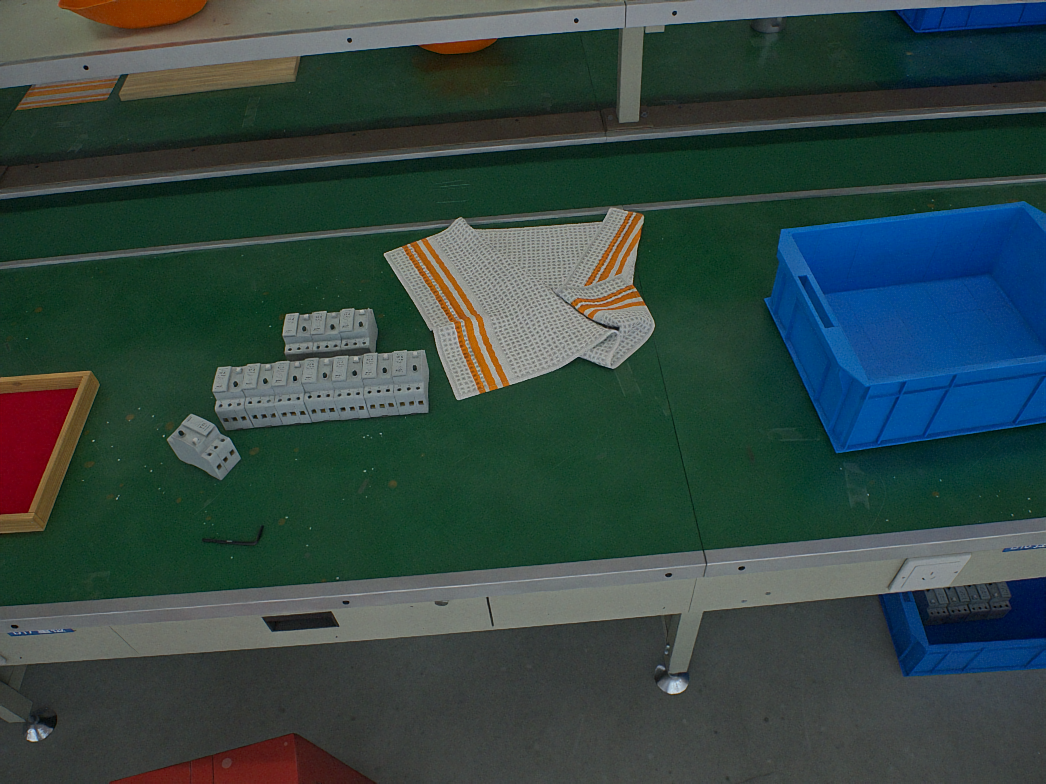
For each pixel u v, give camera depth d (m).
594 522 1.004
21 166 1.600
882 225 1.134
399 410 1.126
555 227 1.384
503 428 1.108
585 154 1.528
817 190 1.410
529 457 1.074
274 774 1.100
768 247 1.325
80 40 1.220
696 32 1.829
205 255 1.392
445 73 1.763
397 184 1.497
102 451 1.119
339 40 1.192
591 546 0.982
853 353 0.970
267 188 1.513
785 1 1.190
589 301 1.241
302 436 1.118
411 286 1.305
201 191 1.520
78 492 1.075
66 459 1.099
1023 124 1.528
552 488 1.040
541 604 1.053
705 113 1.579
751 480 1.031
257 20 1.222
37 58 1.186
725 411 1.107
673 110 1.592
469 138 1.564
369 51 1.852
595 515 1.010
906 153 1.481
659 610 1.092
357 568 0.979
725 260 1.310
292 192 1.500
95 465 1.104
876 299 1.216
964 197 1.387
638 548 0.977
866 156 1.480
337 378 1.095
